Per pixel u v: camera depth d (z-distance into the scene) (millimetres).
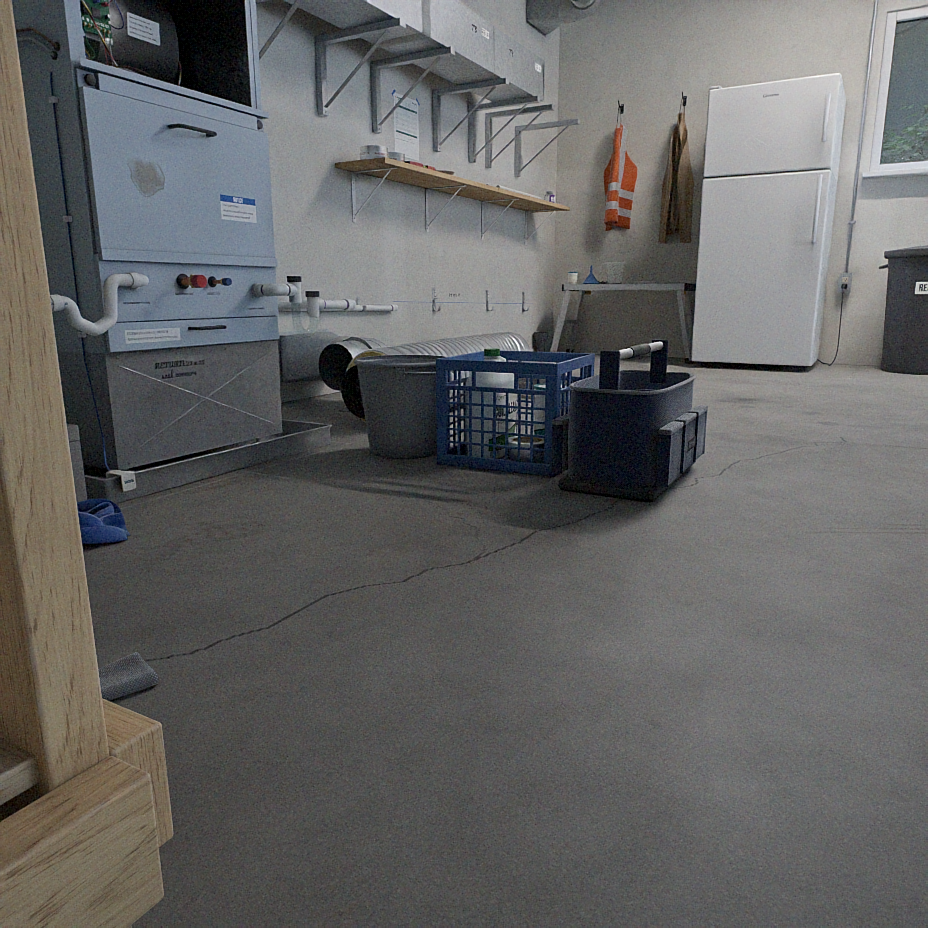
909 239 4258
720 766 697
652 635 964
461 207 4112
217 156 1802
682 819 627
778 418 2613
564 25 4977
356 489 1683
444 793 661
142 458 1729
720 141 4039
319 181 3076
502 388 1800
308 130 2986
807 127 3823
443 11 3033
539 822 624
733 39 4497
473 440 1949
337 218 3201
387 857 586
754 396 3164
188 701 811
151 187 1650
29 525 387
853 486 1698
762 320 4115
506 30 4347
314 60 2973
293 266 2995
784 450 2085
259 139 1914
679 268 4924
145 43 1796
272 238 1992
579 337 5367
